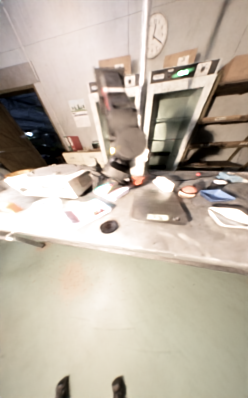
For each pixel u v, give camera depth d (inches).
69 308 24.92
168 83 37.25
